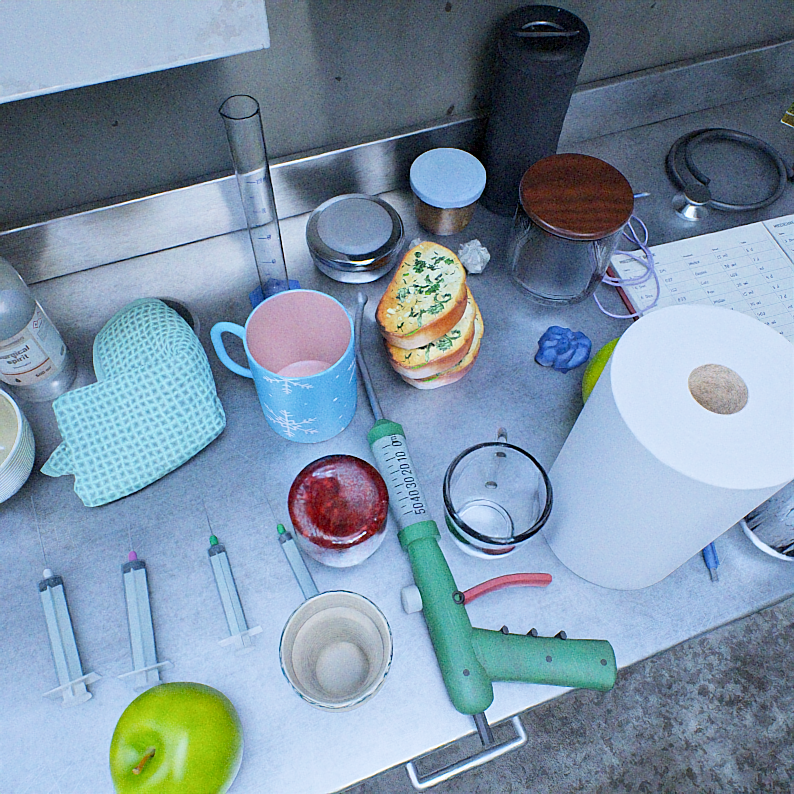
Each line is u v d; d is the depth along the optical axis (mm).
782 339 472
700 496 434
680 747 1370
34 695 565
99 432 636
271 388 603
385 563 626
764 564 634
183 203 757
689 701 1412
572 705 1404
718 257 799
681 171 887
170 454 645
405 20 691
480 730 540
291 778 540
